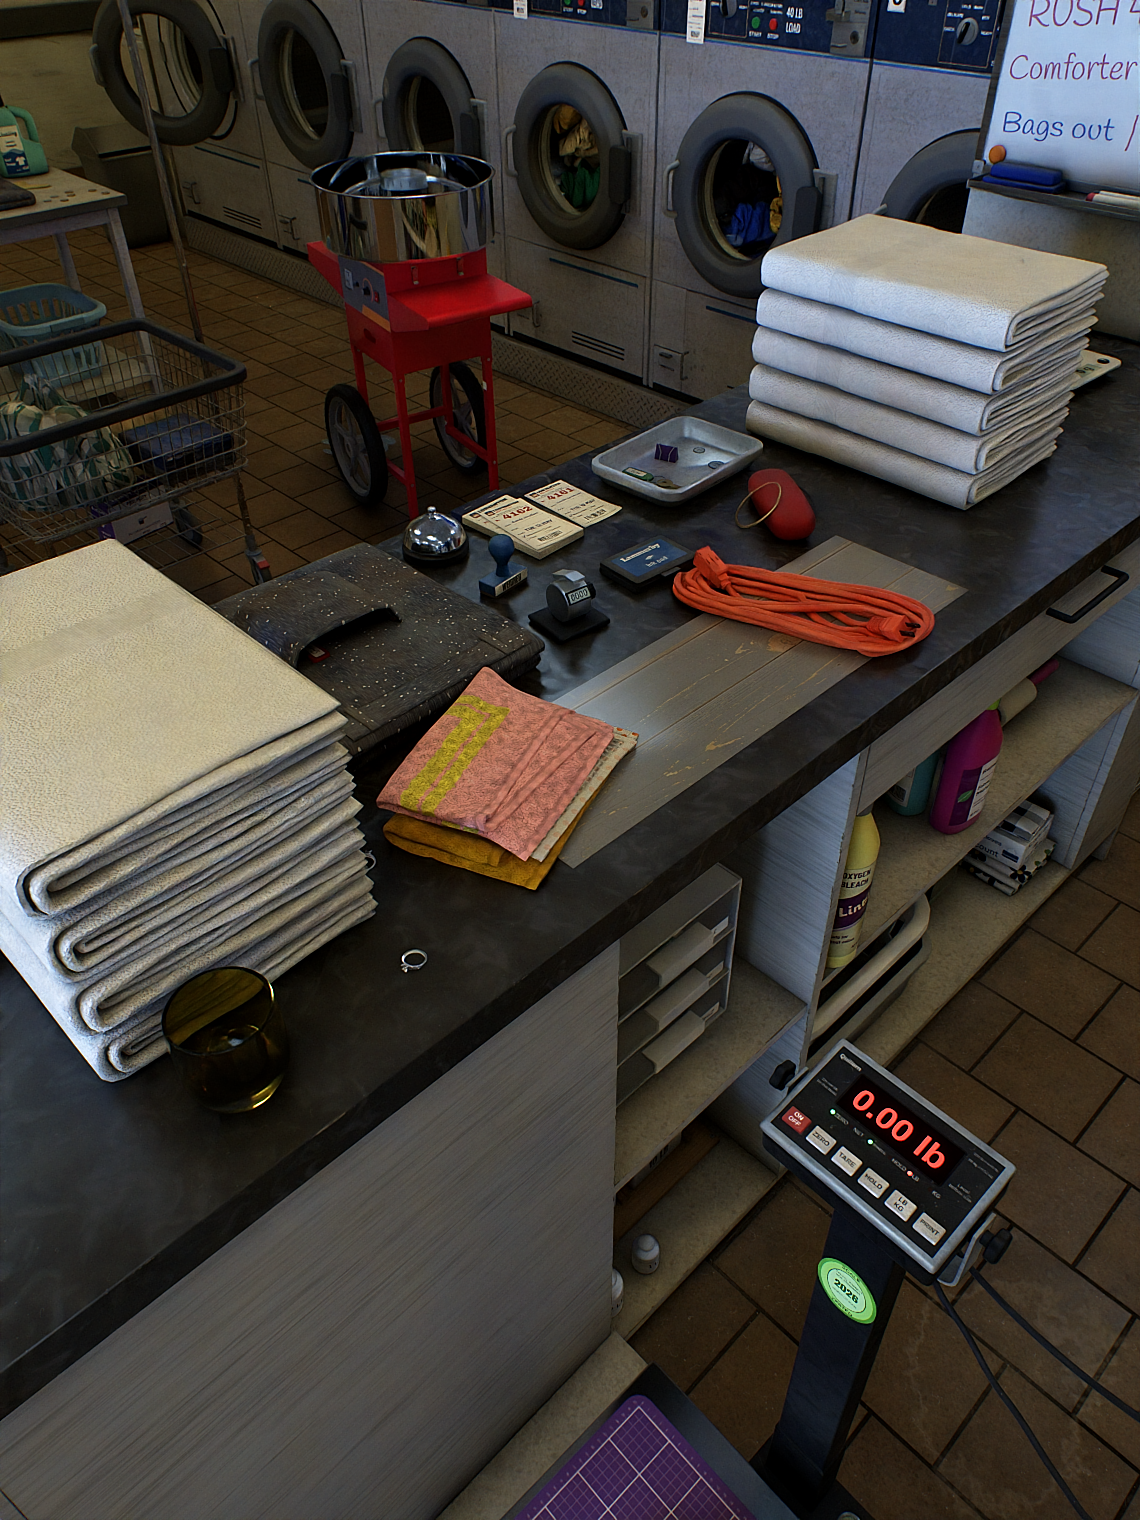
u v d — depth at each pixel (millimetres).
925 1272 863
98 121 7048
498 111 4118
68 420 2889
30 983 873
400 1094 865
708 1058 1464
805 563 1414
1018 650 1459
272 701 820
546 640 1290
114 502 3171
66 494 2953
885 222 1631
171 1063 857
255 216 5568
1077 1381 1686
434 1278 1091
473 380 3722
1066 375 1535
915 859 1702
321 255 3489
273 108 4977
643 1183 1782
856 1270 1009
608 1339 1551
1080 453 1644
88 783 752
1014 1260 1824
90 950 759
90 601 927
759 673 1234
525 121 3965
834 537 1463
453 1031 878
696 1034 1420
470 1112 990
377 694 1142
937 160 3002
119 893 760
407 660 1188
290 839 849
